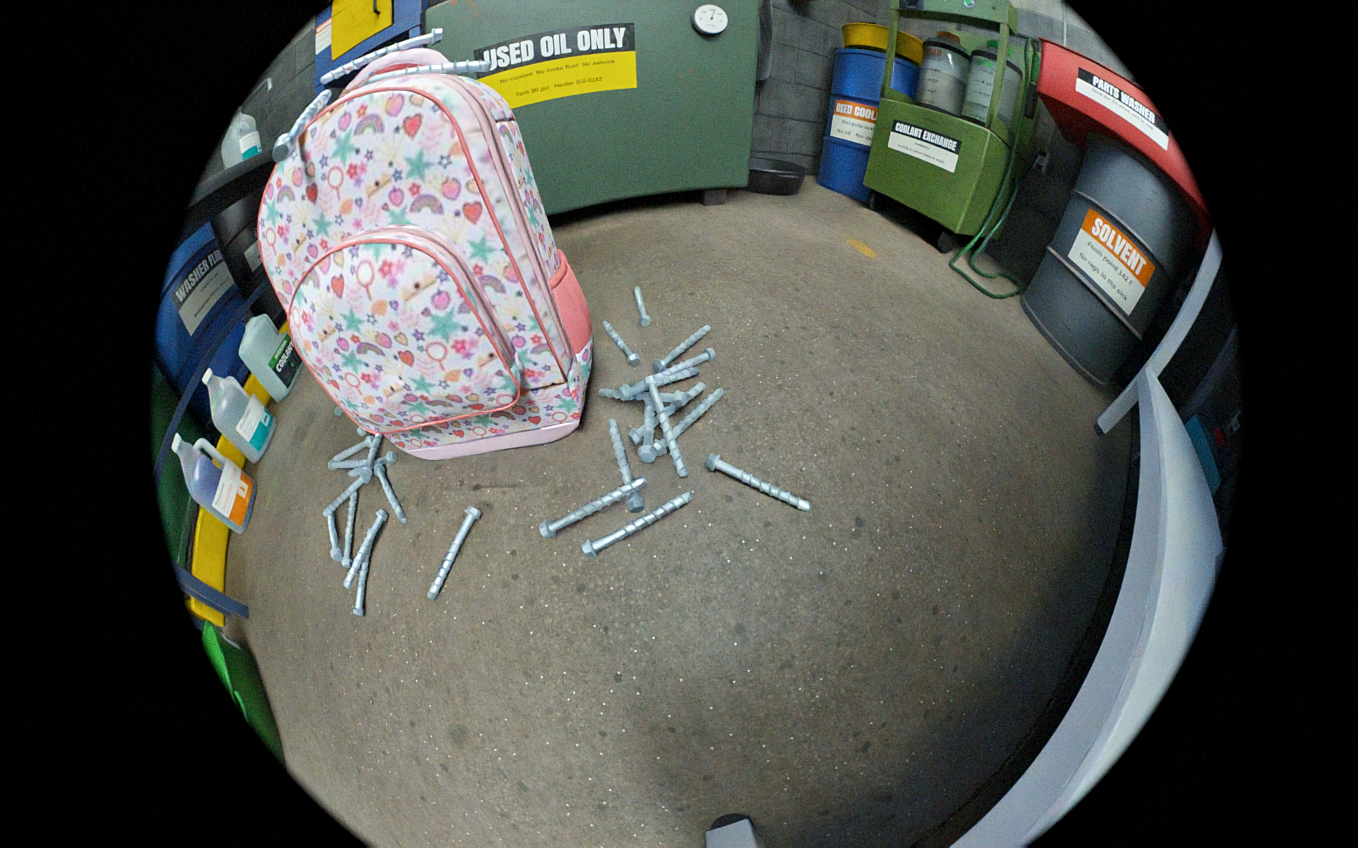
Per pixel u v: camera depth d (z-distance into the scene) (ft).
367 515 0.917
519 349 0.832
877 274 2.187
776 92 3.348
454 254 0.530
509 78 1.316
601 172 2.324
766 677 0.711
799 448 1.206
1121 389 1.571
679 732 0.604
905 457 1.171
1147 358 1.108
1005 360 1.623
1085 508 0.881
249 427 0.799
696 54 1.667
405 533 0.905
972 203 2.123
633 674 0.716
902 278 2.195
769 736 0.588
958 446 1.196
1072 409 1.349
